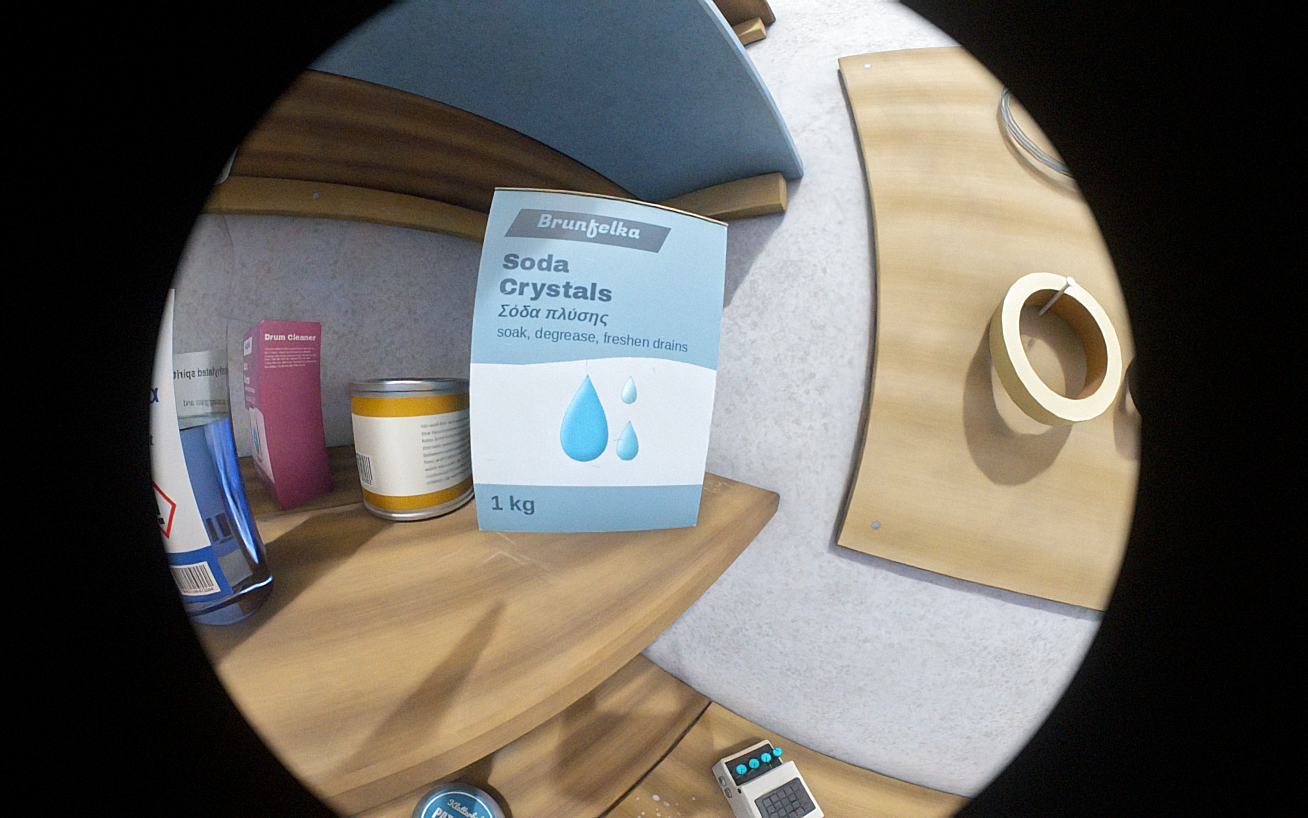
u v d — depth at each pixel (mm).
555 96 128
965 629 130
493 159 196
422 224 246
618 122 162
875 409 186
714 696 320
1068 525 69
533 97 125
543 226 128
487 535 148
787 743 229
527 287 134
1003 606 108
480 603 98
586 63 99
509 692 63
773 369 255
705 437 176
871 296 187
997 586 109
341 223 178
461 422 168
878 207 154
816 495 236
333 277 194
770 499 240
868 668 190
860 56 101
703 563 147
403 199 215
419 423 138
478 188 242
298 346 108
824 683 220
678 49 87
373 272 231
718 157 198
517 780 168
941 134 92
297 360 109
